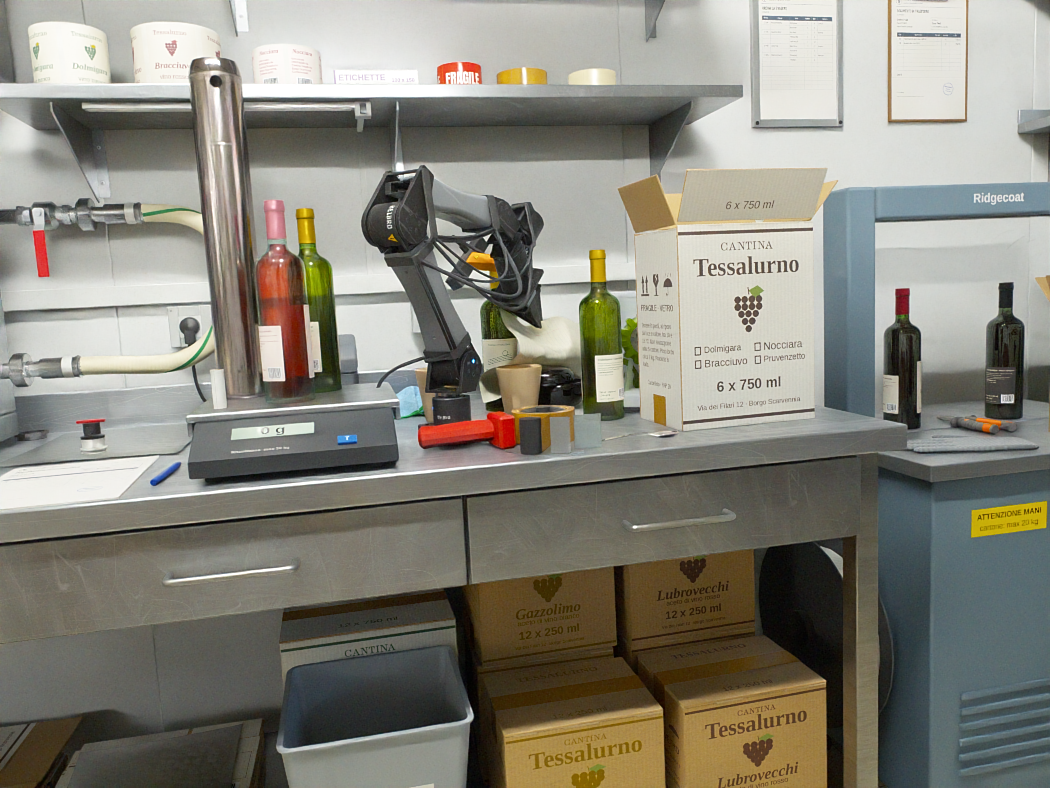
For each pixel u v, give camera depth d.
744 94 1.954
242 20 1.697
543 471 1.152
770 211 1.304
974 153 2.106
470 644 1.641
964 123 2.090
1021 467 1.459
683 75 1.917
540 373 1.493
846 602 1.350
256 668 1.852
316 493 1.087
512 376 1.465
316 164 1.763
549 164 1.872
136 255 1.705
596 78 1.673
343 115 1.647
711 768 1.383
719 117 1.947
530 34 1.831
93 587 1.054
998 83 2.099
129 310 1.714
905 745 1.577
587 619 1.579
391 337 1.837
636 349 1.510
